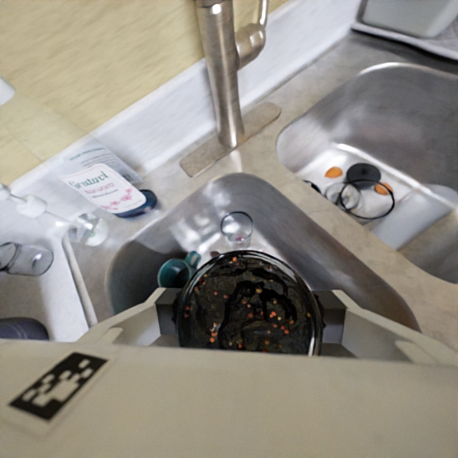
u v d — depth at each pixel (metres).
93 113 0.281
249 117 0.371
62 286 0.315
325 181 0.513
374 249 0.244
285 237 0.397
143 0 0.230
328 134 0.487
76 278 0.311
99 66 0.249
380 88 0.396
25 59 0.211
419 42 0.346
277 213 0.355
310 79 0.387
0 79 0.149
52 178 0.295
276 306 0.079
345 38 0.411
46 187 0.299
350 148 0.525
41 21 0.200
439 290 0.215
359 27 0.400
